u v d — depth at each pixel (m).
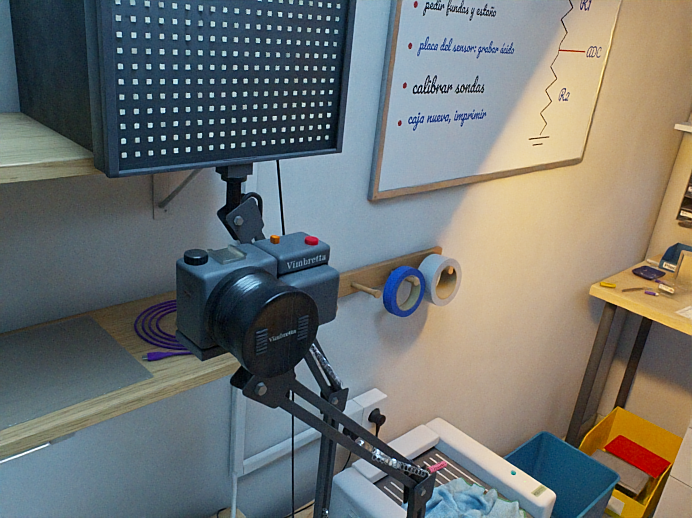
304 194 1.151
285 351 0.417
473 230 1.599
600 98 1.820
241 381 0.506
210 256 0.438
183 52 0.569
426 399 1.745
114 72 0.533
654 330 2.627
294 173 1.116
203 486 1.244
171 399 1.107
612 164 2.042
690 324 1.942
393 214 1.351
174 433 1.140
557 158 1.752
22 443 0.671
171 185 0.955
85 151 0.631
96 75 0.531
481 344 1.856
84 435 1.008
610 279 2.226
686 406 2.592
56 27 0.633
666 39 1.986
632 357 2.616
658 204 2.480
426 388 1.723
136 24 0.531
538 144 1.652
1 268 0.825
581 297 2.269
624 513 2.350
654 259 2.475
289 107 0.674
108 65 0.519
